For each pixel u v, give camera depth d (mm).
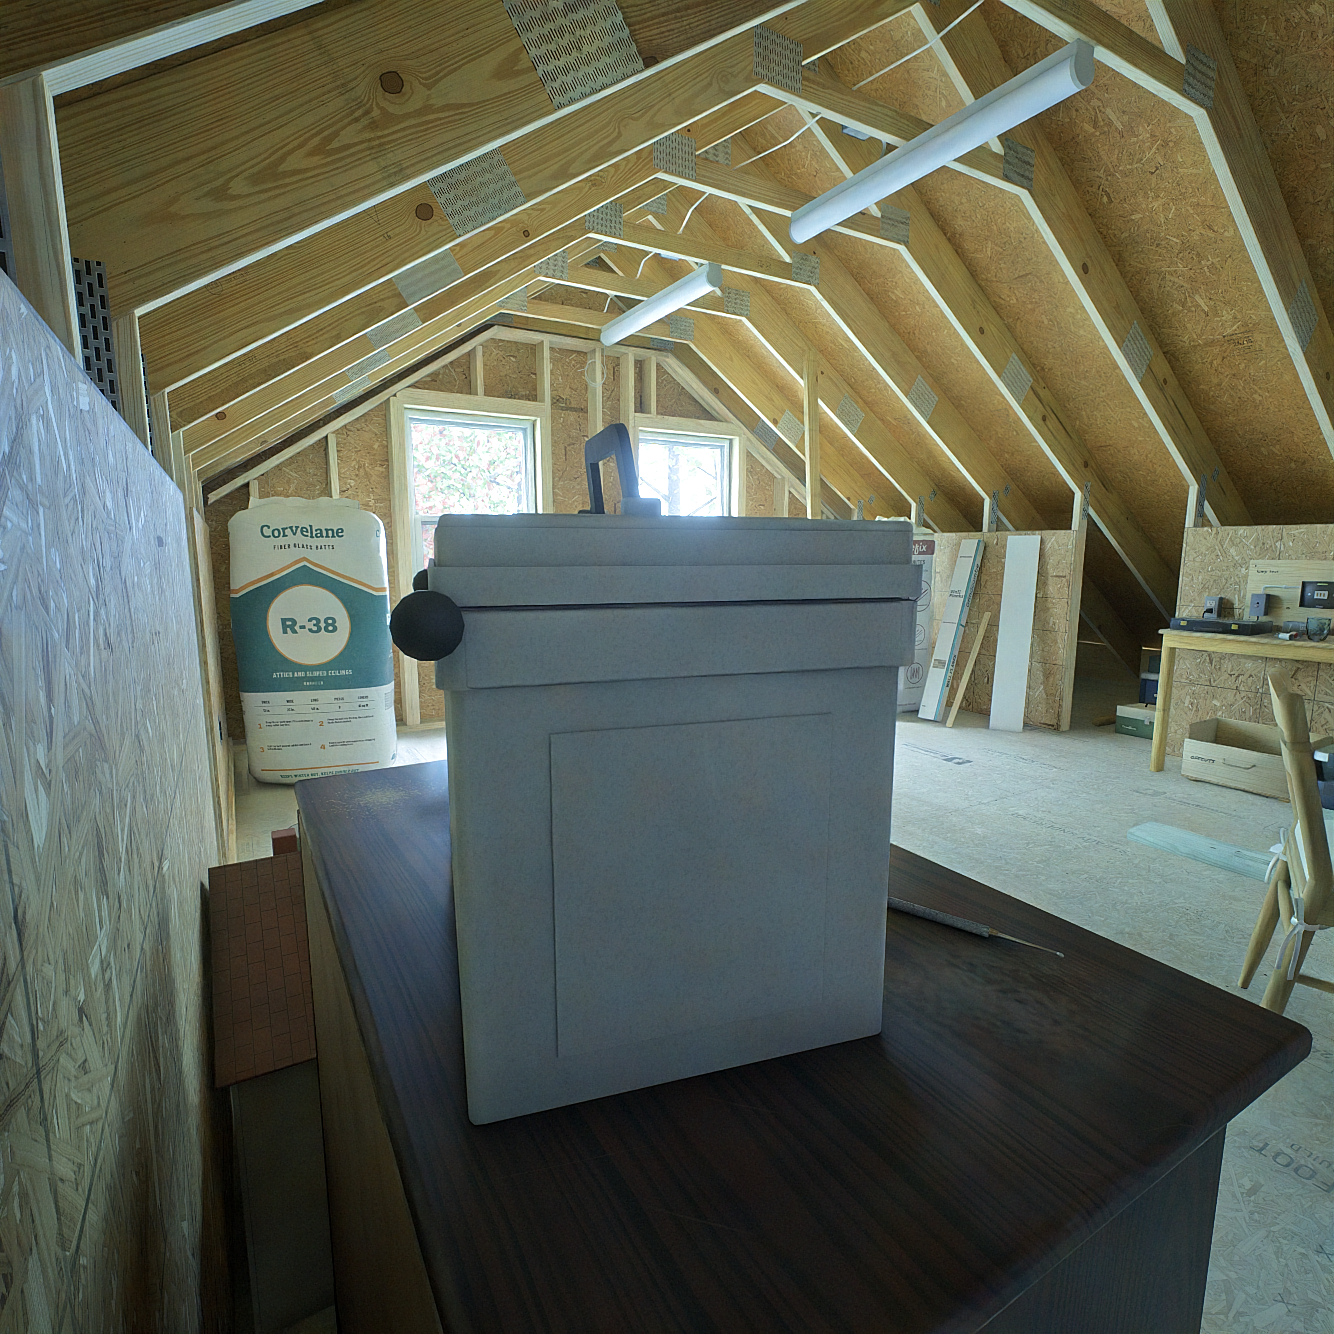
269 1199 1017
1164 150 2699
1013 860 2642
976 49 2609
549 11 1268
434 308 2936
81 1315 302
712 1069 400
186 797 1026
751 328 4456
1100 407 3964
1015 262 3426
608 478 5120
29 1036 268
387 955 519
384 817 786
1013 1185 331
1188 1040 430
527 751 343
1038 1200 324
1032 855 2685
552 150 1899
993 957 517
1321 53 2249
